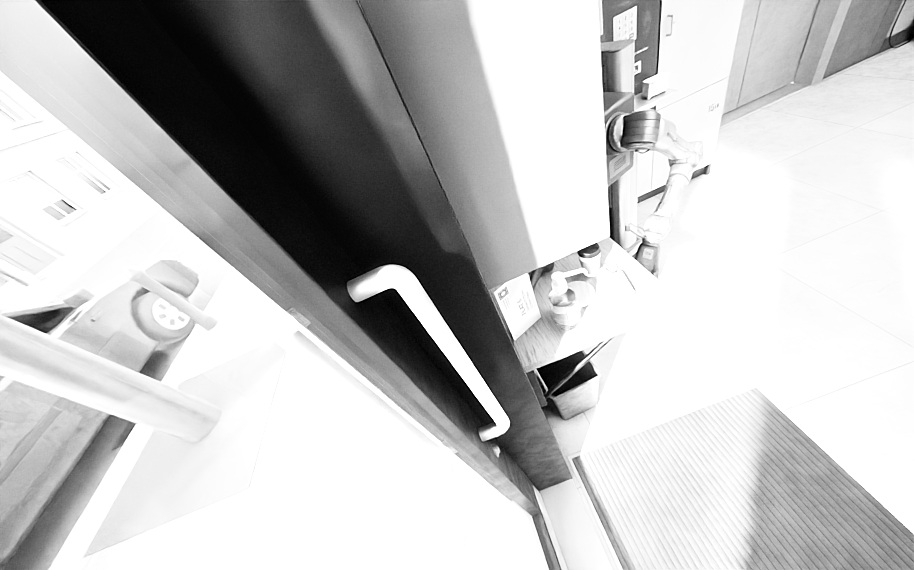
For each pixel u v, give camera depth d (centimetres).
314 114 29.8
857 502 94.4
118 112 18.8
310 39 26.4
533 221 56.2
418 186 36.4
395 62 37.5
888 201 154.7
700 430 120.1
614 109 102.9
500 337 57.6
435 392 50.1
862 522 91.6
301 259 28.7
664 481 113.8
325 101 29.3
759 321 139.0
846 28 218.3
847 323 126.5
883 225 147.7
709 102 179.0
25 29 16.0
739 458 110.6
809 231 159.1
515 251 59.7
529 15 37.4
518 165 49.0
